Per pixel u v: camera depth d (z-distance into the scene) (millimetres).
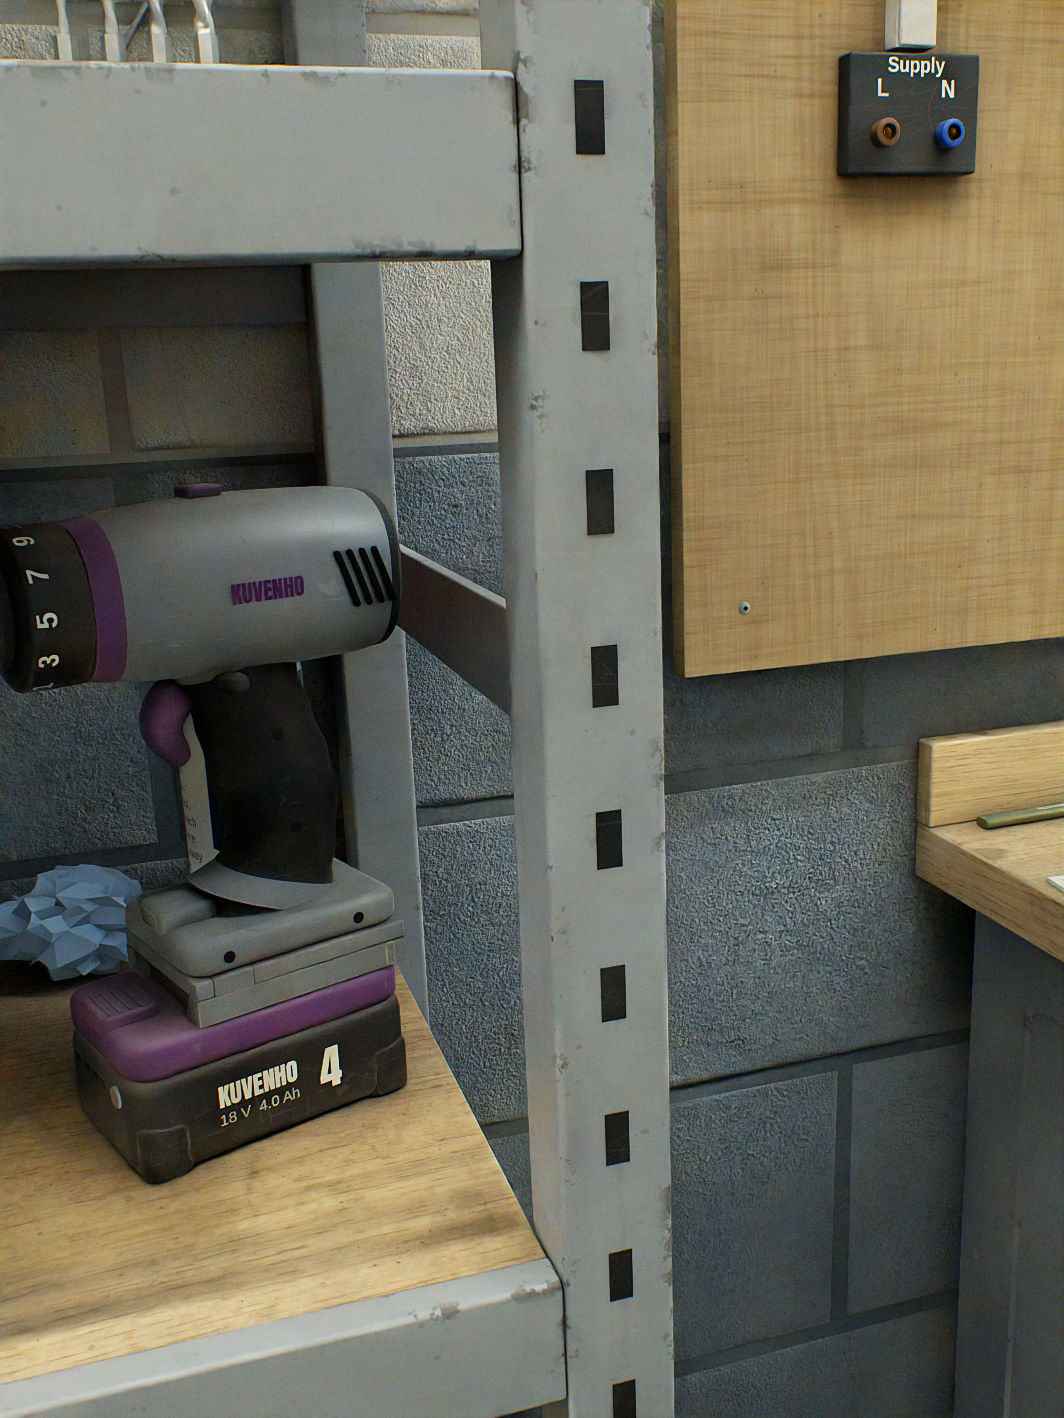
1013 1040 914
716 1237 978
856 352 808
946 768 921
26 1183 504
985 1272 977
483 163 351
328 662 797
